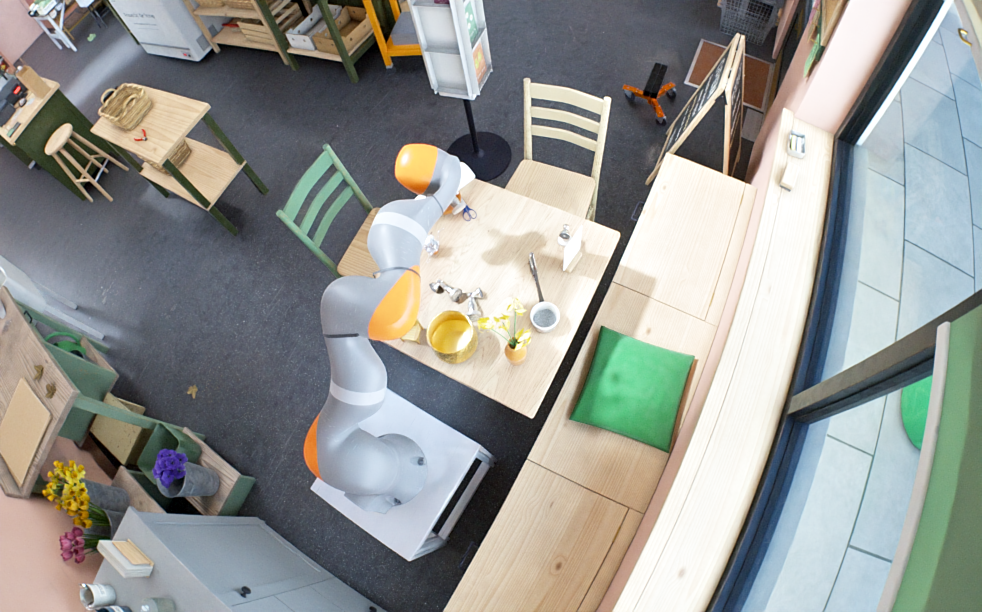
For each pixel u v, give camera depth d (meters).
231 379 2.361
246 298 2.561
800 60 1.729
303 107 3.183
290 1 3.384
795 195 1.424
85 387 2.011
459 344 1.502
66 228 3.131
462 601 1.422
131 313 2.646
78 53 4.676
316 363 2.340
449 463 1.480
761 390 1.188
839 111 1.421
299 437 2.188
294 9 3.309
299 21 3.388
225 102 3.388
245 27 3.318
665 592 1.013
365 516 1.435
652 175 2.443
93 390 2.066
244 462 2.162
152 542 1.174
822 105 1.448
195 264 2.723
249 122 3.217
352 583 1.873
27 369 1.537
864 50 1.171
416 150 1.143
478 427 2.114
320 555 1.939
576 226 1.628
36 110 2.516
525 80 1.797
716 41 2.999
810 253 1.332
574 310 1.502
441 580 1.846
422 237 1.119
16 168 3.781
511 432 2.086
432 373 2.246
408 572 1.874
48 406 1.446
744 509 1.067
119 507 1.600
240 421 2.256
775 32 3.005
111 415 1.695
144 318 2.613
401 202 1.103
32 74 2.373
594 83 2.914
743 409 1.175
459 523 1.944
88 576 1.227
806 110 1.510
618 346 1.654
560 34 3.172
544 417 2.095
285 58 3.396
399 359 2.296
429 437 1.523
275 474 2.121
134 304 2.672
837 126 1.477
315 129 3.059
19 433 1.398
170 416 2.312
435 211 1.141
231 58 3.674
